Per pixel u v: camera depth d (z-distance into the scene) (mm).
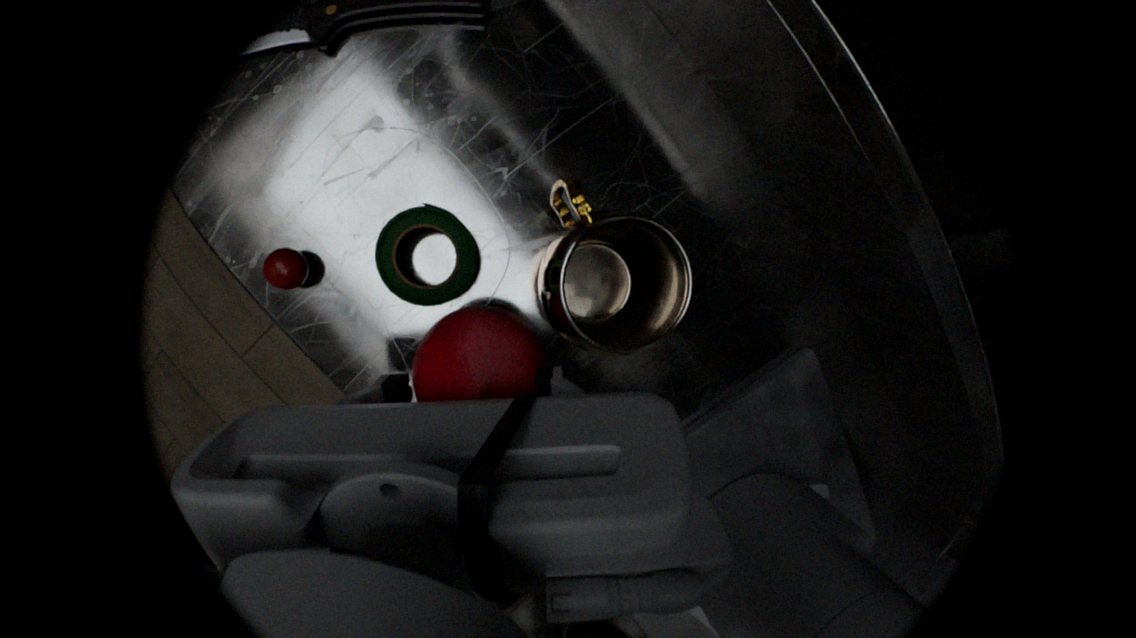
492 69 267
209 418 1034
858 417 381
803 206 312
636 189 301
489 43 263
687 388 336
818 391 348
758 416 339
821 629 211
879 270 289
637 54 284
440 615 68
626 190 299
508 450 139
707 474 338
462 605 73
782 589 248
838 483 372
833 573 238
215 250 248
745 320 337
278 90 240
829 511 311
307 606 59
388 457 137
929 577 469
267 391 1061
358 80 250
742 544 295
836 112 224
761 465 348
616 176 296
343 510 113
